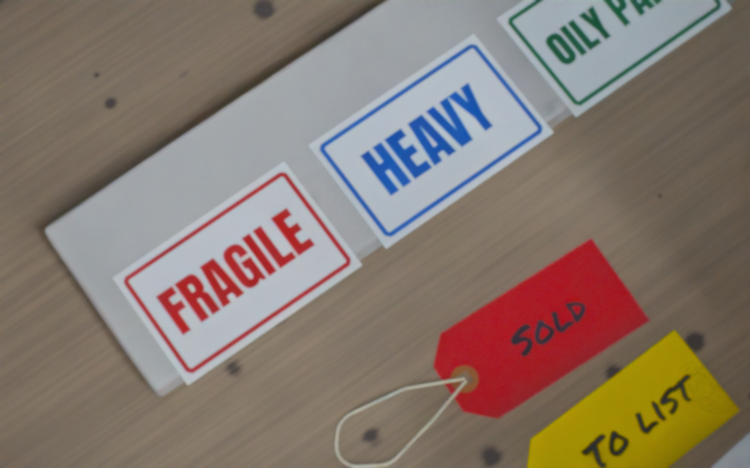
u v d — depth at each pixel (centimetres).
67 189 67.4
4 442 64.5
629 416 64.2
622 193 66.9
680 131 67.6
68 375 65.2
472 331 65.3
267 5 69.6
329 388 64.8
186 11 69.6
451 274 66.1
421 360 65.1
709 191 66.8
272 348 65.3
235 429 64.4
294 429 64.4
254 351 65.3
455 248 66.4
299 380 65.0
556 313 65.5
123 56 69.1
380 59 67.5
